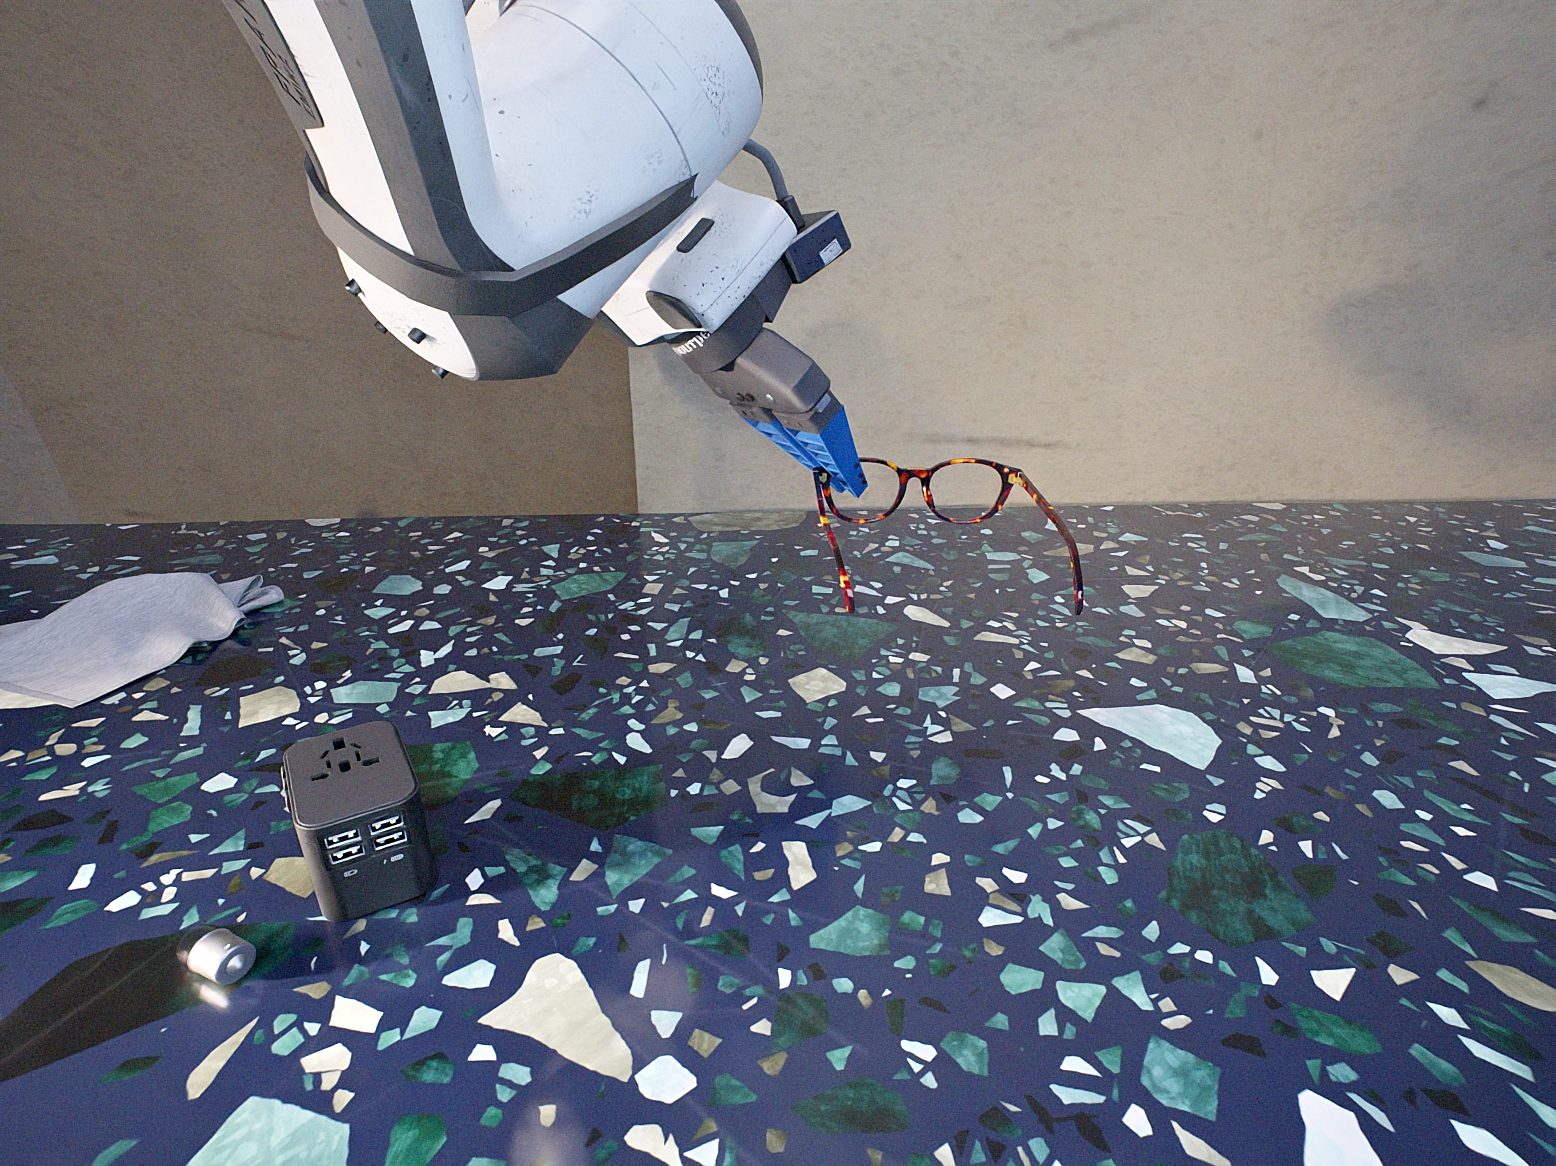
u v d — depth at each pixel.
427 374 1.567
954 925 0.367
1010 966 0.347
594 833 0.416
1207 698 0.538
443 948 0.350
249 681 0.537
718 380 0.503
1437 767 0.473
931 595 0.671
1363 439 0.915
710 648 0.586
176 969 0.337
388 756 0.382
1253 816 0.433
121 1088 0.300
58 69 1.347
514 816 0.426
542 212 0.277
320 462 1.614
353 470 1.627
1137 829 0.424
